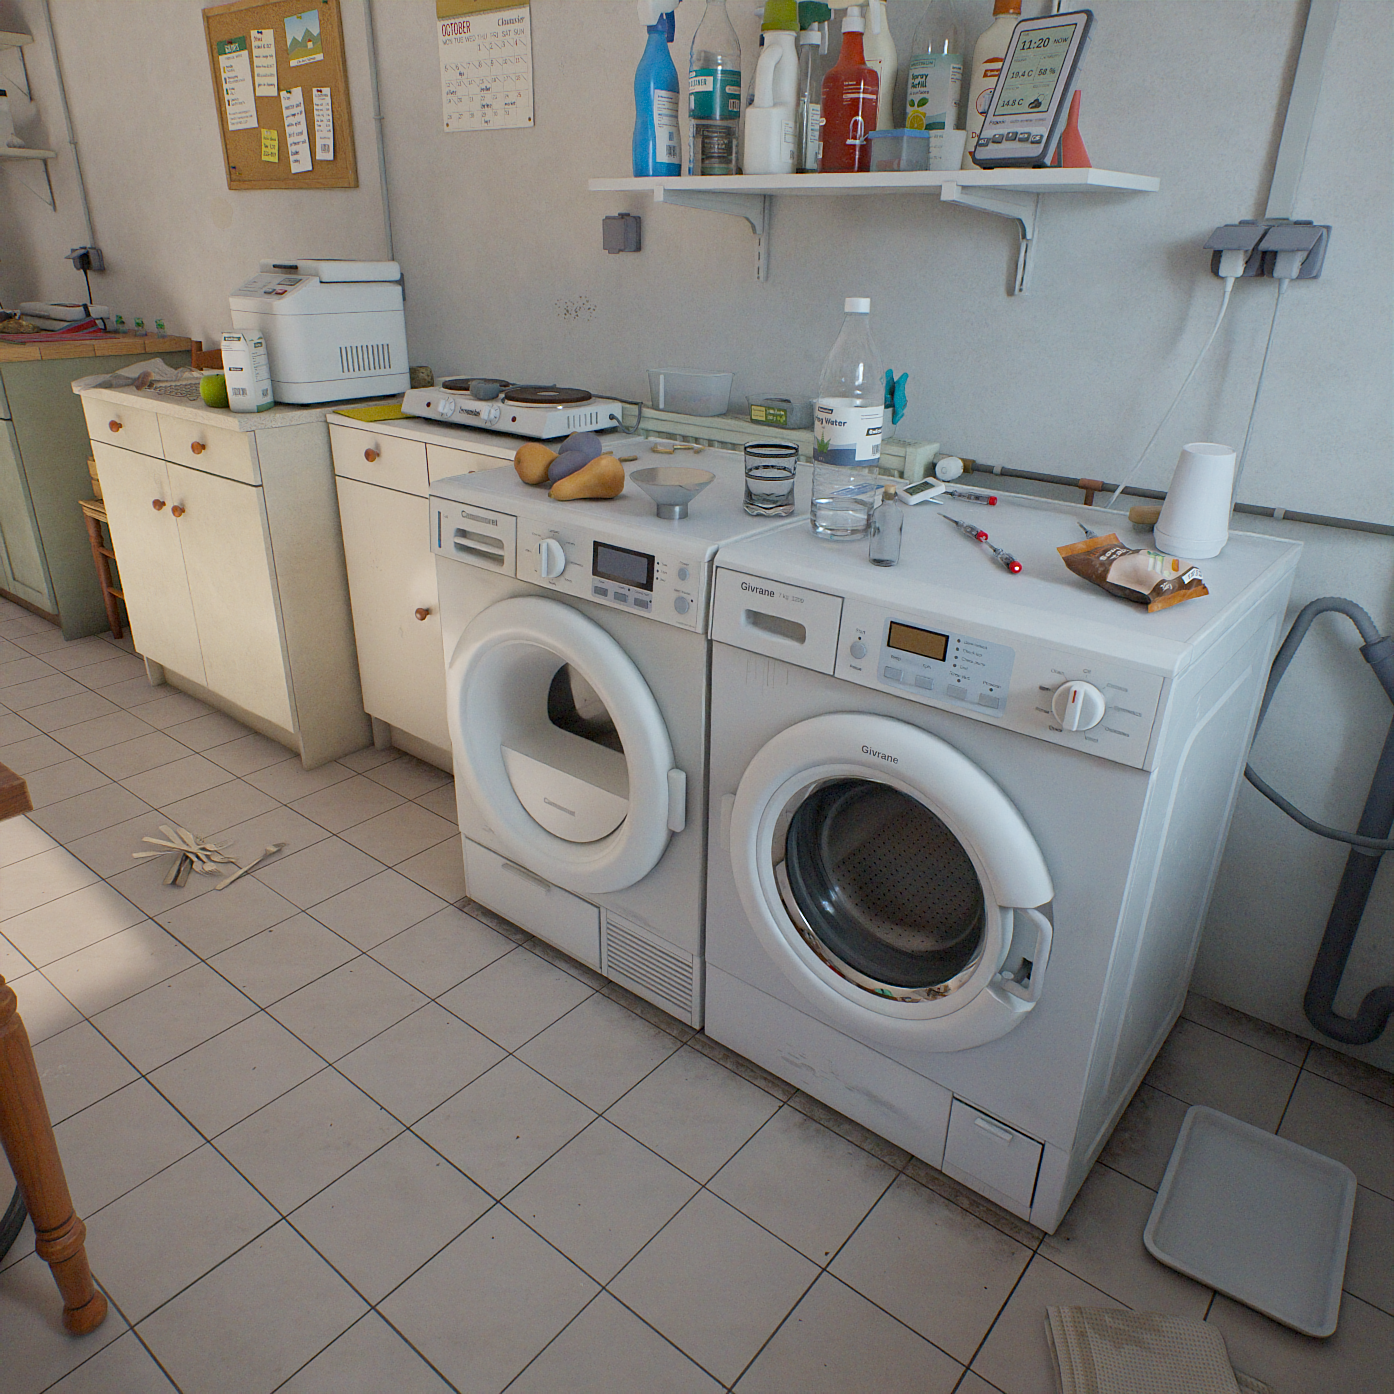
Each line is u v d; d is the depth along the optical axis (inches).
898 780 49.83
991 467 70.17
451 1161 59.34
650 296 85.55
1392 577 58.72
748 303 79.86
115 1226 55.08
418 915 80.61
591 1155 59.91
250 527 92.52
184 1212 55.94
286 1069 65.59
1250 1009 71.73
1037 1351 49.81
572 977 74.22
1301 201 56.10
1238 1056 68.23
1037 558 54.31
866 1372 48.73
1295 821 66.06
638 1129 61.72
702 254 81.13
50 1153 45.60
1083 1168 56.54
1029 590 49.27
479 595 68.65
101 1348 49.09
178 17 114.71
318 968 74.61
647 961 69.63
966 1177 57.25
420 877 85.35
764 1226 55.82
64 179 142.35
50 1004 70.64
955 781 47.72
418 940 77.76
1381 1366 49.45
